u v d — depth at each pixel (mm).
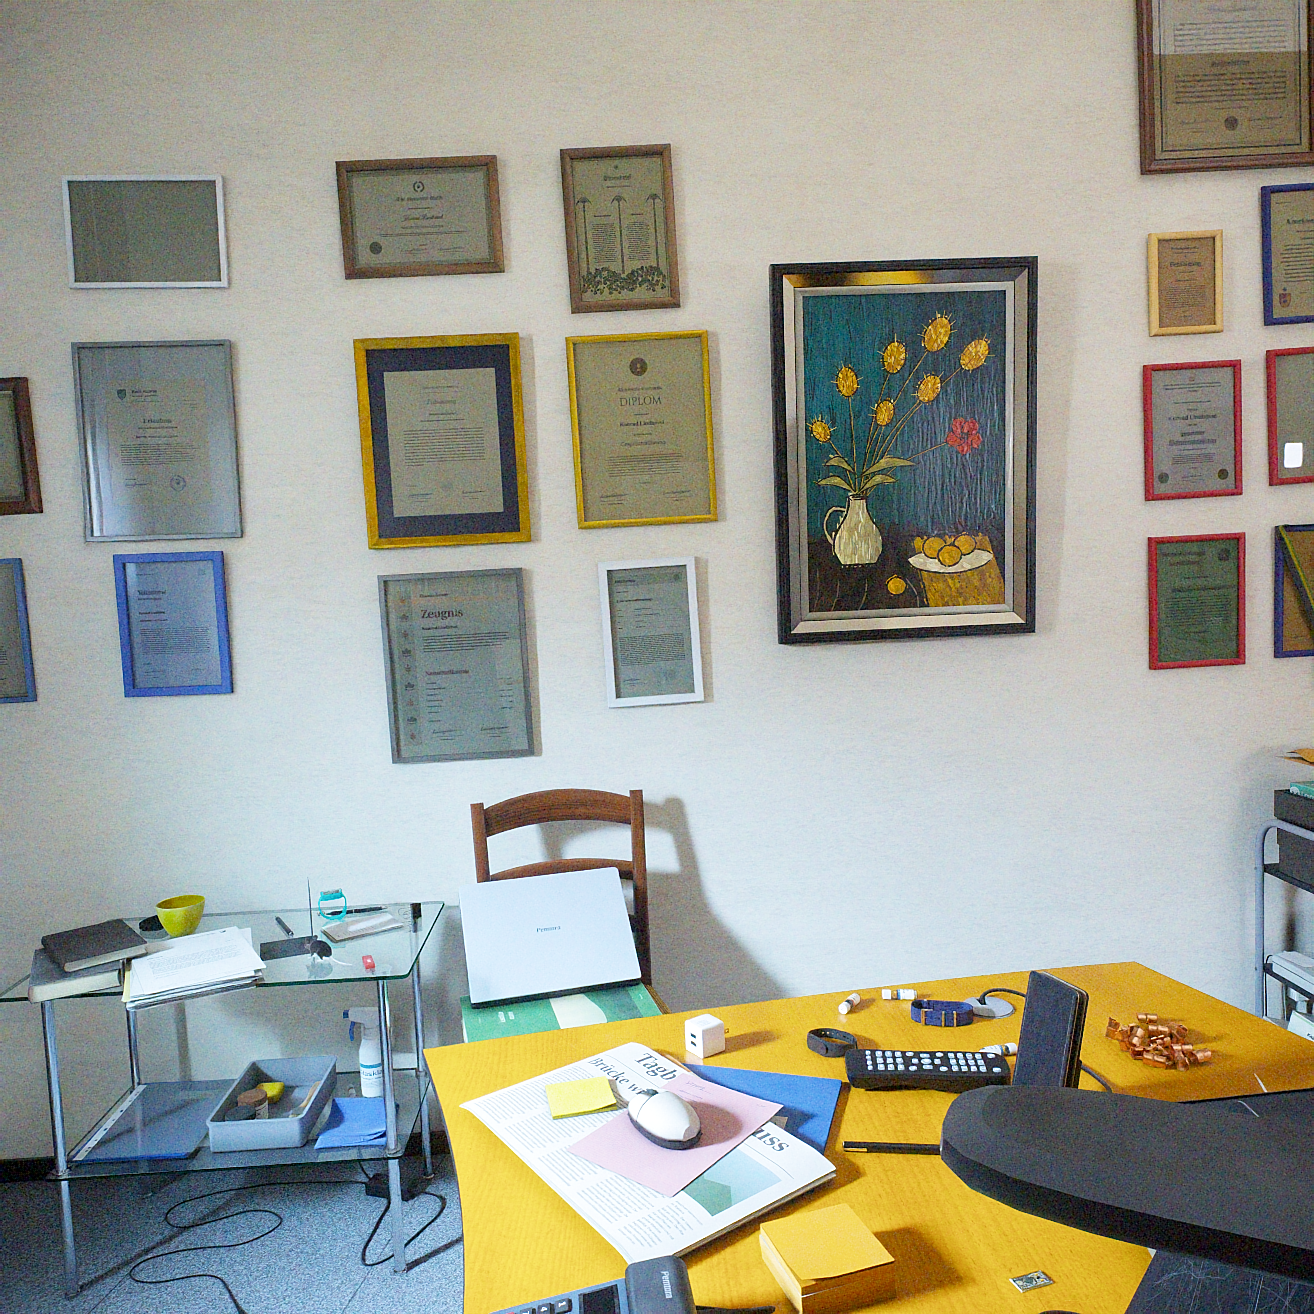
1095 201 2437
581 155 2352
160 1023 2476
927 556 2445
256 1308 2006
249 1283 2080
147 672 2407
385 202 2352
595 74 2364
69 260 2324
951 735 2513
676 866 2506
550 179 2376
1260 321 2475
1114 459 2483
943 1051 1312
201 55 2322
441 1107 1280
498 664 2441
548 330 2401
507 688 2447
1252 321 2474
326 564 2416
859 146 2403
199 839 2449
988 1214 1025
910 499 2427
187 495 2383
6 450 2355
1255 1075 1274
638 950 2370
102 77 2316
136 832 2441
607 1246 1001
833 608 2450
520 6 2346
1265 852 2571
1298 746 2555
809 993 2544
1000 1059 1285
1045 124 2418
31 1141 2483
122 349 2348
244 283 2362
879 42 2388
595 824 2489
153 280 2346
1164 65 2411
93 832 2436
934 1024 1445
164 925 2251
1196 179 2444
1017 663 2508
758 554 2461
